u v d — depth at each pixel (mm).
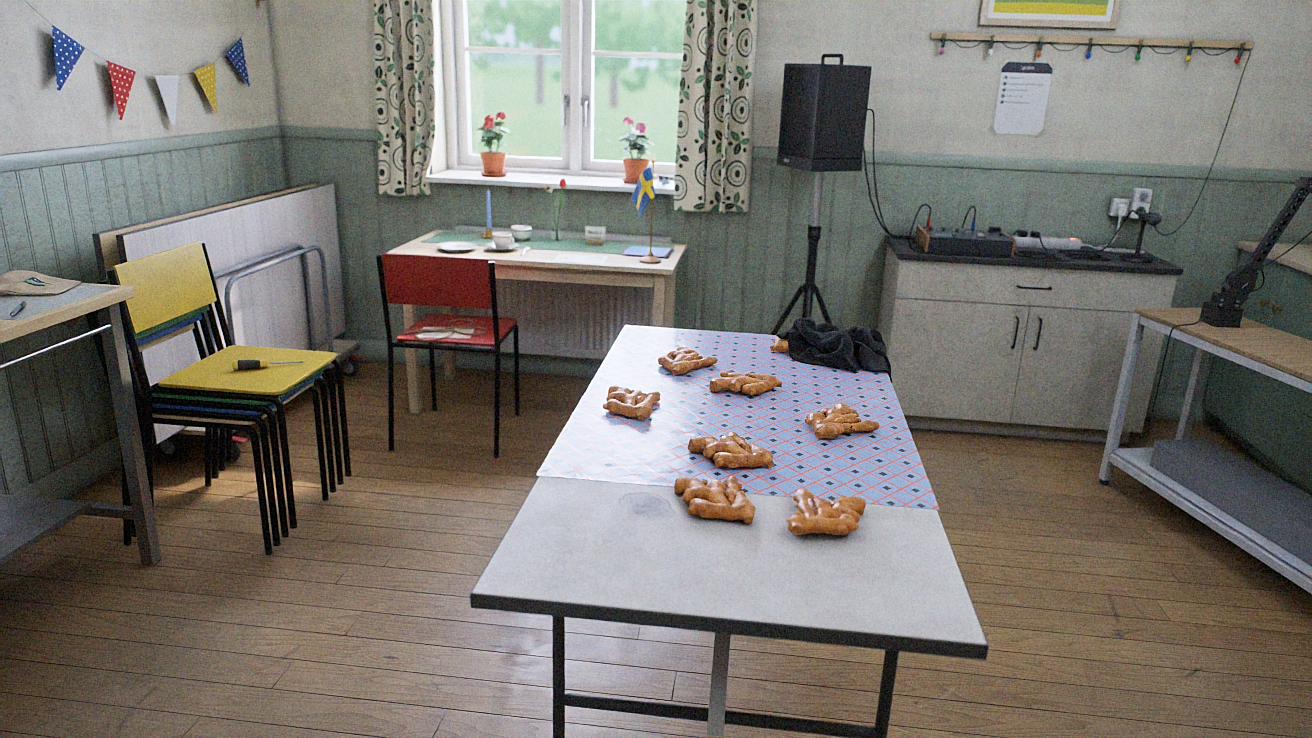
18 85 2795
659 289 3655
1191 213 3930
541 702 2200
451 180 4176
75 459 3140
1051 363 3775
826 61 3917
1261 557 2768
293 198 3978
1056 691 2307
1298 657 2481
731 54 3832
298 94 4249
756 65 3957
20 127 2814
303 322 4144
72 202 3044
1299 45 3676
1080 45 3775
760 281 4261
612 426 1959
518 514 1563
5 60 2742
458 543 2914
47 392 2995
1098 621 2614
